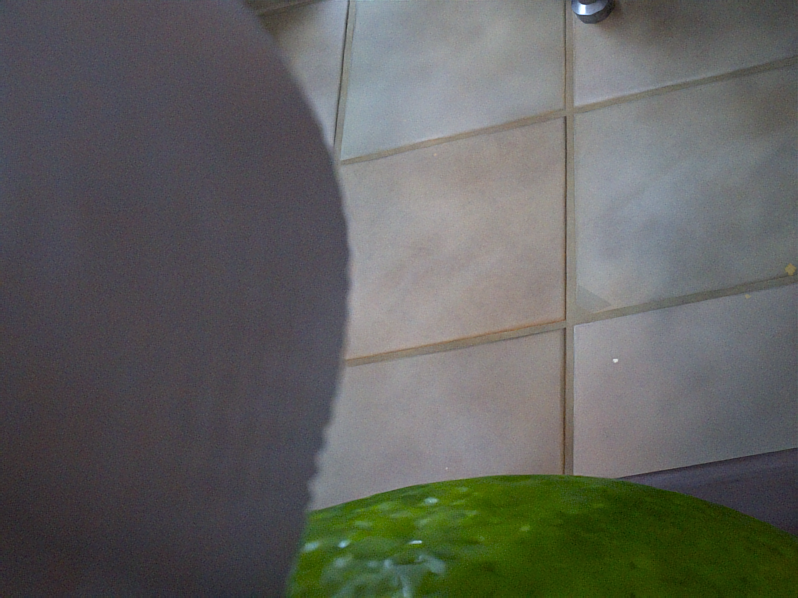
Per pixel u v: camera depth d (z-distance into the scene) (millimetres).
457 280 1417
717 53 1461
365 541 96
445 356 1373
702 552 94
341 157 1560
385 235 1479
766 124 1392
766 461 166
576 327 1341
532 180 1453
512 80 1536
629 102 1465
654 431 1254
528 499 100
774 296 1286
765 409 1229
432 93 1565
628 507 99
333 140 1577
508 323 1369
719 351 1275
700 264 1332
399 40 1625
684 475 168
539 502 99
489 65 1559
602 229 1391
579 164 1444
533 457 1281
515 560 92
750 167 1371
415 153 1525
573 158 1454
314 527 102
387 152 1543
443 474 1302
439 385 1357
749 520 103
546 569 91
